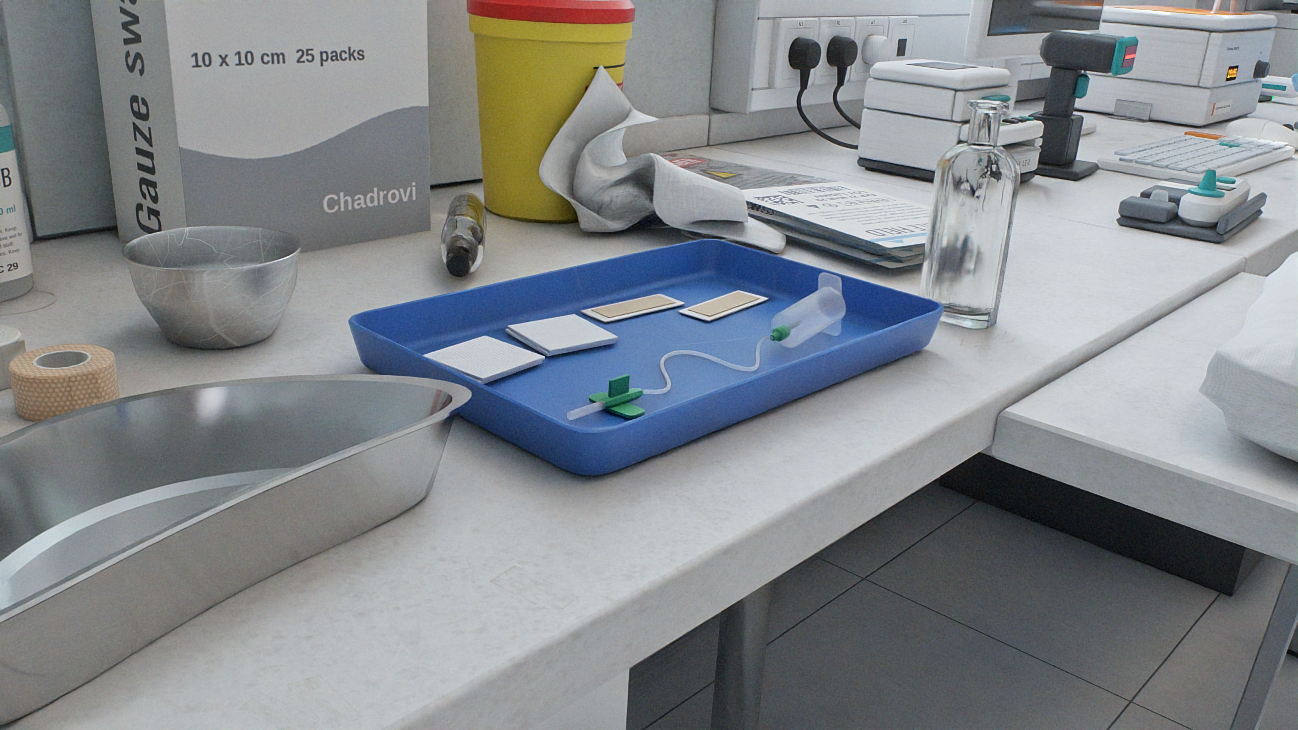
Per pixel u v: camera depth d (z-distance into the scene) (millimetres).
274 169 813
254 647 390
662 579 448
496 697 387
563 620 415
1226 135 1689
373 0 835
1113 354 765
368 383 507
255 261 707
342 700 366
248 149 794
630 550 465
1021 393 682
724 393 561
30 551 432
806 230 955
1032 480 2088
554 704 414
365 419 509
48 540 440
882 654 1682
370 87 854
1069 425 643
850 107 1613
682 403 539
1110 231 1074
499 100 947
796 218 960
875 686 1608
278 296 652
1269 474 595
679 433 549
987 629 1760
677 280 820
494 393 540
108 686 366
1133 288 888
